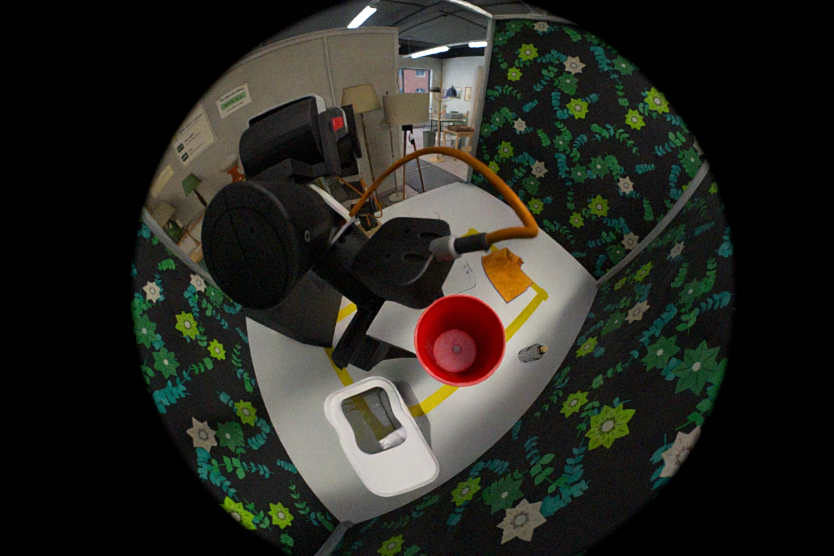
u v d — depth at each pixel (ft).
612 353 0.728
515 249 1.936
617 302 1.058
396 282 0.240
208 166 1.349
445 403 1.154
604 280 1.624
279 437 0.829
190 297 0.560
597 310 1.363
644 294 0.707
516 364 1.303
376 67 2.376
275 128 0.165
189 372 0.332
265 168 0.217
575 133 0.986
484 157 2.151
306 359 1.239
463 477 0.777
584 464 0.311
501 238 0.187
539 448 0.617
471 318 0.788
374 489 0.373
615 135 0.650
